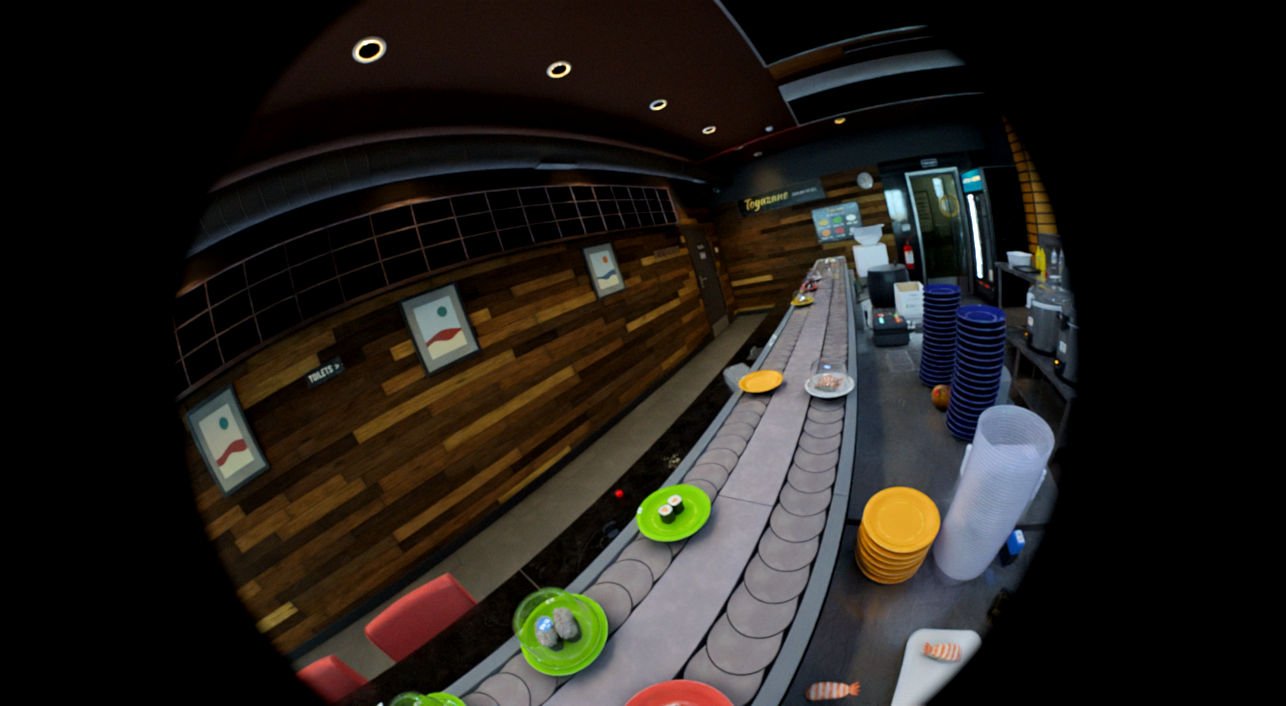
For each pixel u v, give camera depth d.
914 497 0.348
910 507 0.340
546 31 0.904
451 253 2.004
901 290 1.391
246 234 0.814
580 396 2.980
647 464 1.275
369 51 0.513
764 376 0.948
